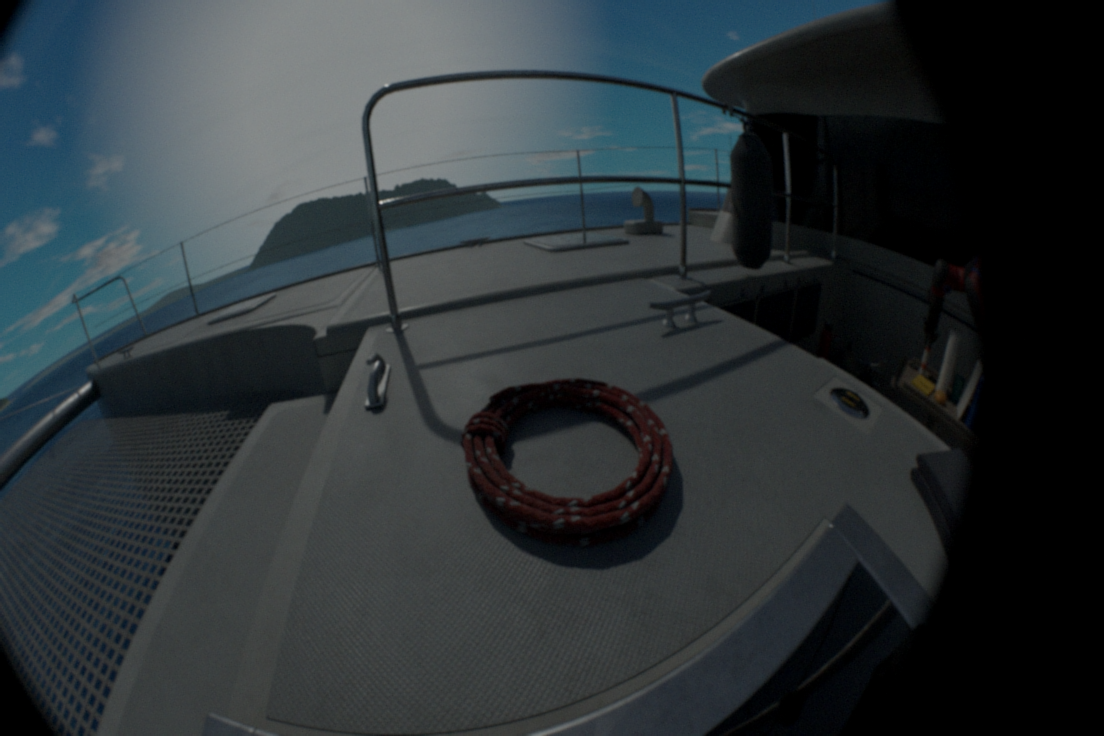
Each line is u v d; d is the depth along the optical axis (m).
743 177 0.743
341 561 0.270
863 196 0.701
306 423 0.852
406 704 0.149
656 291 0.859
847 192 0.827
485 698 0.150
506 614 0.209
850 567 0.076
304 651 0.182
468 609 0.218
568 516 0.251
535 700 0.143
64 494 0.605
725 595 0.156
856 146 0.633
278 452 0.736
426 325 0.890
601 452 0.353
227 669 0.249
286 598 0.229
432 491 0.349
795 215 1.199
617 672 0.144
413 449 0.422
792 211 1.204
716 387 0.398
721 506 0.230
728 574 0.169
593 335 0.655
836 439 0.208
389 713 0.143
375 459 0.412
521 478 0.345
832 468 0.183
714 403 0.368
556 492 0.316
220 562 0.422
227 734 0.083
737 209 0.813
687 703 0.085
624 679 0.137
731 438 0.301
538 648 0.178
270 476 0.651
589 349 0.600
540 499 0.276
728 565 0.176
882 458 0.133
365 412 0.525
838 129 0.729
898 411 0.152
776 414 0.300
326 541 0.293
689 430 0.340
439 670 0.173
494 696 0.151
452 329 0.827
